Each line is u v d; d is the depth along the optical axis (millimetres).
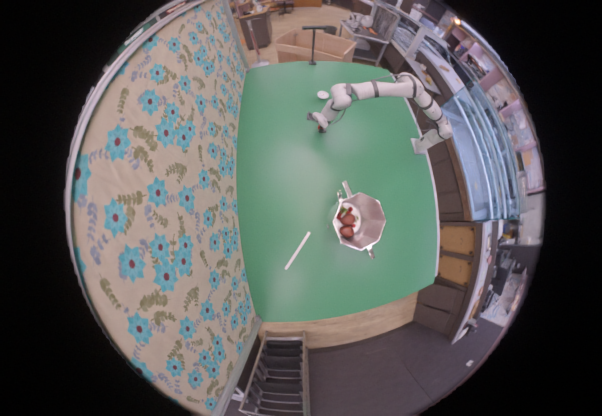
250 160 820
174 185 325
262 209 795
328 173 818
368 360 1007
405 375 515
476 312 523
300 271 765
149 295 155
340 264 771
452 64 1264
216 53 416
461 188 1010
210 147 533
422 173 830
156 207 249
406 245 783
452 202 1216
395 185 818
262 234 782
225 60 527
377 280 761
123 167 139
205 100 448
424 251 779
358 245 572
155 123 220
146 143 203
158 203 258
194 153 424
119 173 128
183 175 368
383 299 747
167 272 243
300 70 900
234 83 714
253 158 822
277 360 1012
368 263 772
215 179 577
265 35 1599
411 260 773
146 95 153
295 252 771
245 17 1035
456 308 817
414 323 1375
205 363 190
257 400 430
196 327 259
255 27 1344
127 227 148
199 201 452
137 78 93
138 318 88
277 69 901
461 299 797
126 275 111
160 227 256
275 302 743
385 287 756
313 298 749
